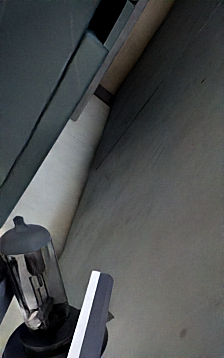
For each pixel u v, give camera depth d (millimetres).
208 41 486
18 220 106
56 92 383
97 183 666
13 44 353
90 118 1057
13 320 511
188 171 310
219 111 321
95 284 118
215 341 171
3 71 372
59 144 863
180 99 458
